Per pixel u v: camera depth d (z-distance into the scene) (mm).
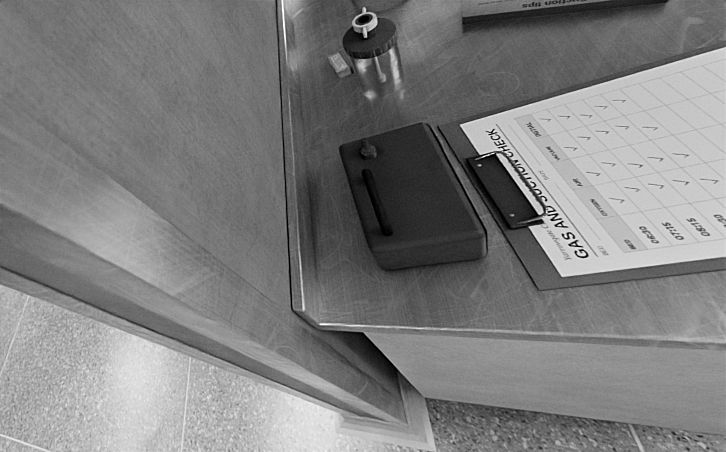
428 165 436
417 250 405
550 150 435
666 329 320
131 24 291
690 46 421
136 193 246
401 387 962
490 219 433
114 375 1544
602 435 809
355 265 485
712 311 312
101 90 241
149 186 260
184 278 265
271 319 376
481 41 565
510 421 891
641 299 337
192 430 1264
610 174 394
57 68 213
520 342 416
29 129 184
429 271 437
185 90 342
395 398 868
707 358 359
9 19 192
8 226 186
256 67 558
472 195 457
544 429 856
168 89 315
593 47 475
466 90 535
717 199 343
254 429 1167
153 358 1491
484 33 569
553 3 513
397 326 425
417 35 636
